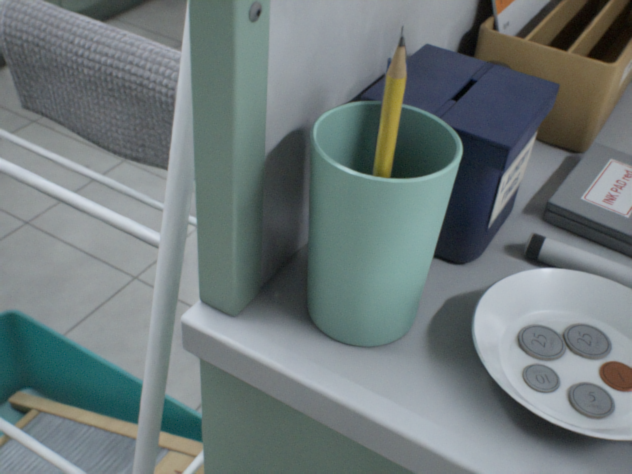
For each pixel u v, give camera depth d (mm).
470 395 361
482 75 430
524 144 401
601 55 654
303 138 380
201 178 345
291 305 399
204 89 314
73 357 1161
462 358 379
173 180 432
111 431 1093
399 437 344
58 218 1647
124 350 1368
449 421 348
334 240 340
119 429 1089
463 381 367
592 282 401
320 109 385
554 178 514
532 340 383
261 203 365
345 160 373
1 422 608
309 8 335
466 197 404
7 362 1227
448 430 344
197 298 1486
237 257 364
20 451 1111
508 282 394
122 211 1683
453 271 431
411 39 460
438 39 504
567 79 515
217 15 290
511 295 394
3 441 1142
